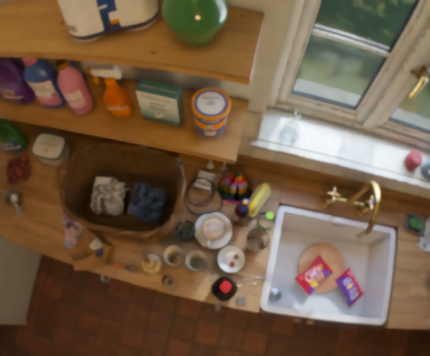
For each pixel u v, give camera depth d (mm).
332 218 1433
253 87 1025
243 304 1269
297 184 1468
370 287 1471
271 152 1361
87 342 1972
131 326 2038
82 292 2106
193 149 1014
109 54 672
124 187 1398
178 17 584
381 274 1396
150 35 695
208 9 575
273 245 1383
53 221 1369
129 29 686
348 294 1447
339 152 1293
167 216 1390
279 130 1320
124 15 644
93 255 1307
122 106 995
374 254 1534
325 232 1585
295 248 1600
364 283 1533
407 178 1260
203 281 1301
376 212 1059
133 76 1094
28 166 1436
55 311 2038
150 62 664
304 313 1275
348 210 1428
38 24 722
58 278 2131
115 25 665
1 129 1321
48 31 709
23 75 978
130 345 1986
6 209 1378
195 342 2015
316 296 1511
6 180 1433
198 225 1372
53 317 2020
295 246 1604
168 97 904
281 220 1425
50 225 1362
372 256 1551
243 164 1491
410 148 1317
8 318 1754
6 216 1365
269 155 1388
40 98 1007
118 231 1150
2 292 1686
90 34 664
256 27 712
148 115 1024
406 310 1250
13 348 1892
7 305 1745
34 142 1393
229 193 1394
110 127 1037
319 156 1283
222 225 1323
